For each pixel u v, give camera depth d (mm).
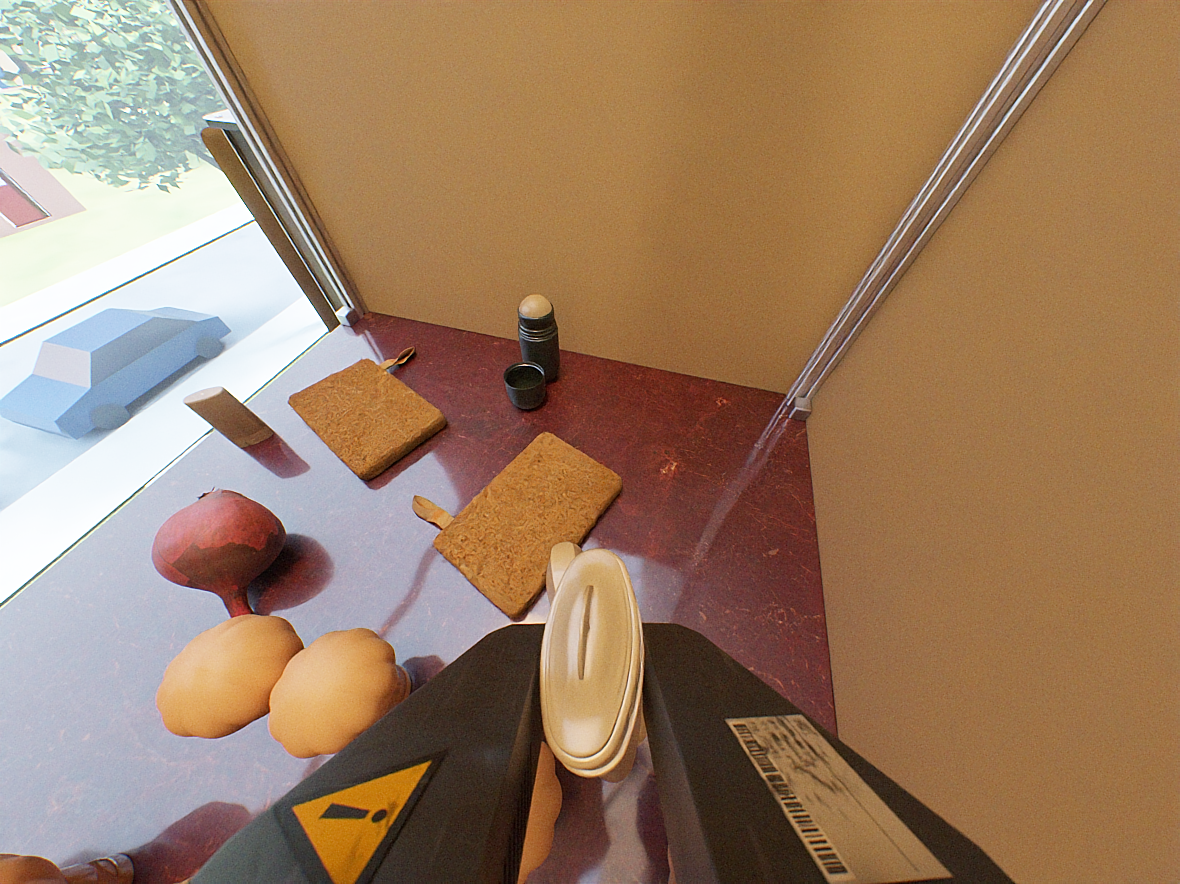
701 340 411
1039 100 206
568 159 313
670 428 401
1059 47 194
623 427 401
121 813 218
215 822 216
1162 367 128
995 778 148
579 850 210
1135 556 124
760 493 353
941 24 210
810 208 291
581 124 292
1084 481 142
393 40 285
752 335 389
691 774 55
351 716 183
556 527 309
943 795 167
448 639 274
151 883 202
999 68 214
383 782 54
